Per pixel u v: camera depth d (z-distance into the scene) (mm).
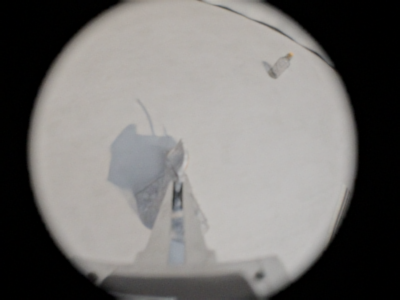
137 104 388
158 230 112
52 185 317
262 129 418
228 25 498
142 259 86
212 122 403
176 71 424
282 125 431
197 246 101
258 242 350
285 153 412
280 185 389
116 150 356
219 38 476
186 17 483
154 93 401
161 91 404
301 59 513
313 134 441
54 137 341
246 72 456
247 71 458
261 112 430
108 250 306
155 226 116
